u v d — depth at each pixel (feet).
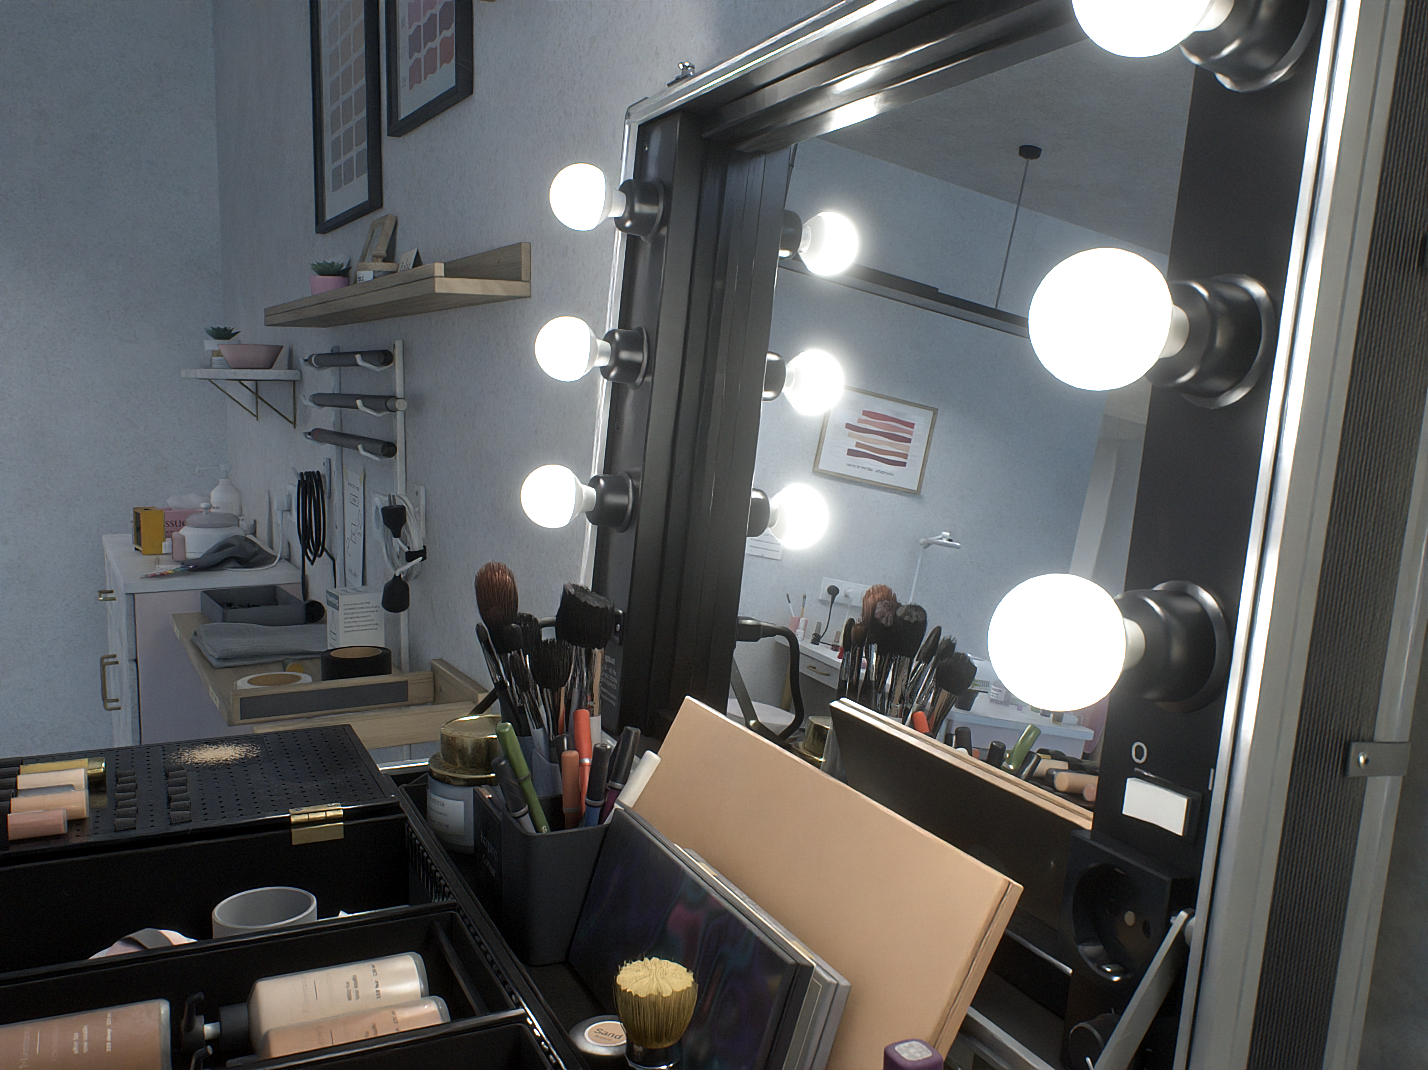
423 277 4.695
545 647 2.431
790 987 1.669
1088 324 1.280
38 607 11.754
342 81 7.193
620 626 3.016
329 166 7.604
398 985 2.087
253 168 10.228
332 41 7.367
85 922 2.470
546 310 4.625
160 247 11.888
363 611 6.499
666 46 3.674
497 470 5.205
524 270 4.730
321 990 2.046
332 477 8.103
